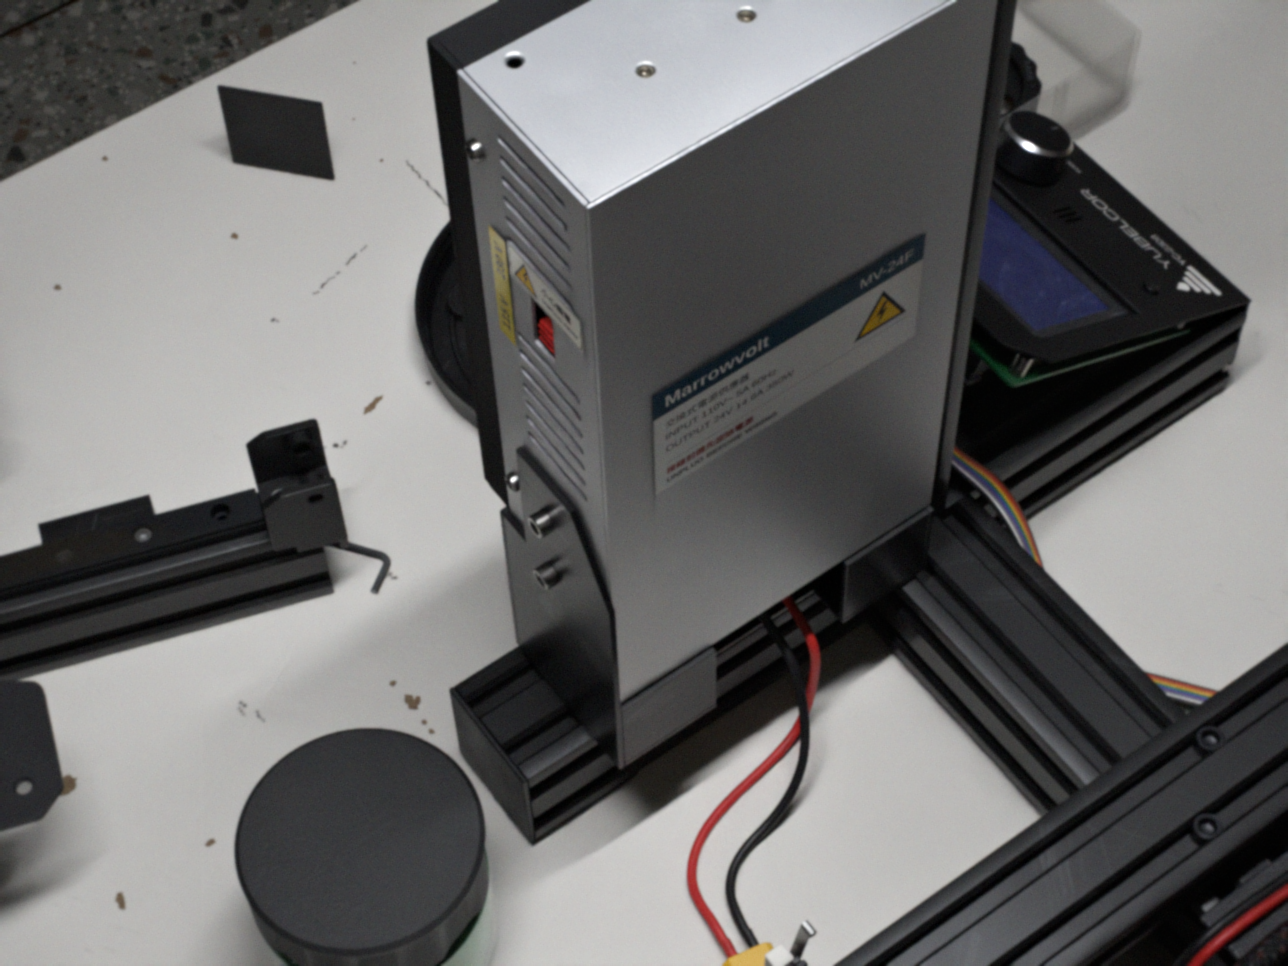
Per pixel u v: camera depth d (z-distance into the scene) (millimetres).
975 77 584
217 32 2021
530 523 658
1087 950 673
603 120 538
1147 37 952
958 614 764
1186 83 938
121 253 902
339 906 683
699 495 644
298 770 707
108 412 862
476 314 625
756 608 713
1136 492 834
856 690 793
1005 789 772
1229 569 816
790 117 548
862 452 685
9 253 903
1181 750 713
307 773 706
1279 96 934
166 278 895
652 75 546
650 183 532
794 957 670
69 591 773
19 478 846
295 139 905
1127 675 744
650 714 714
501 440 664
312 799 702
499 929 749
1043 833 693
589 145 534
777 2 557
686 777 776
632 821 768
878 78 559
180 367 872
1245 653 797
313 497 769
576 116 539
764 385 624
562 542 657
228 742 787
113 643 802
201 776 780
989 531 774
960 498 782
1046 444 793
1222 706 714
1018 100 908
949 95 583
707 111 539
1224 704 715
